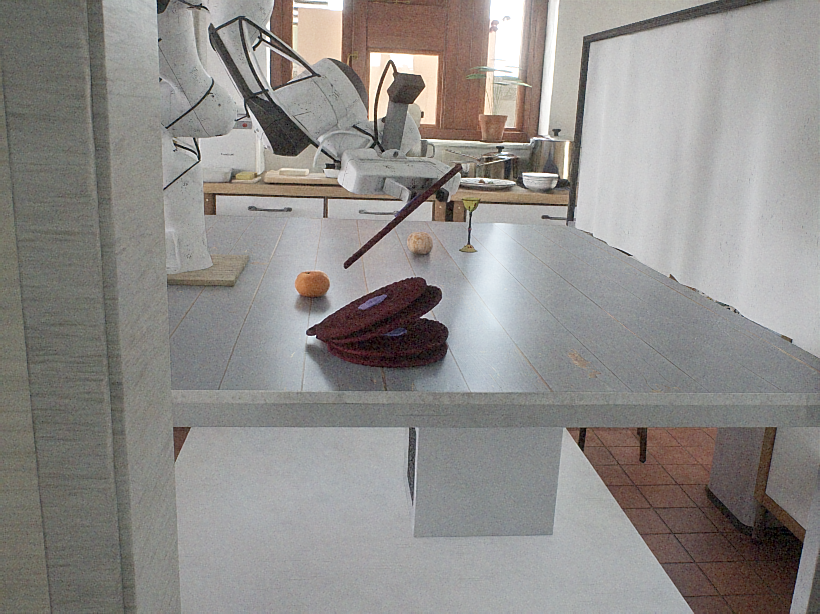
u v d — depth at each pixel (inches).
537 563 69.52
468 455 71.16
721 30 65.42
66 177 18.56
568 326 55.48
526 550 71.51
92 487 20.68
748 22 60.89
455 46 150.38
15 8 17.49
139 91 21.69
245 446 90.26
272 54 147.32
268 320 53.56
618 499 100.70
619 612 63.12
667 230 76.12
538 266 76.43
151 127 23.19
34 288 19.16
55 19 17.63
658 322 57.67
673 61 74.83
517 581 66.72
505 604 63.53
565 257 81.84
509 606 63.29
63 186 18.60
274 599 62.81
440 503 72.15
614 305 62.20
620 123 88.35
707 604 79.59
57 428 20.15
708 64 67.20
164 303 25.43
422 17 148.36
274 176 123.09
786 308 55.41
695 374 46.32
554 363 47.18
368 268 71.91
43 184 18.54
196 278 62.55
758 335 55.39
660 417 43.83
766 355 50.72
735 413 44.25
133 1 20.84
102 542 21.12
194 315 53.95
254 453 88.59
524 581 66.76
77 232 18.92
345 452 89.92
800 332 53.89
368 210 124.50
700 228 68.85
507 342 51.01
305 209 123.42
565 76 146.74
